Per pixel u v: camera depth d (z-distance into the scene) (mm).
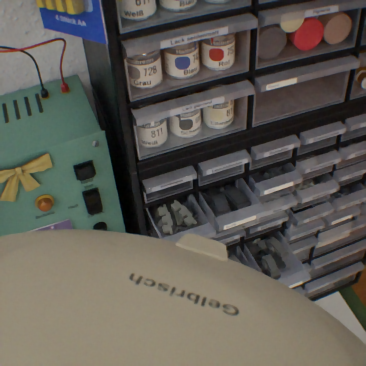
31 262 182
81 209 510
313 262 716
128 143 434
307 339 177
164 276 193
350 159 586
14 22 482
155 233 498
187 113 448
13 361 131
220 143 475
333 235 708
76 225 523
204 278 199
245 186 527
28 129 463
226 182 521
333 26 436
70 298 164
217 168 485
